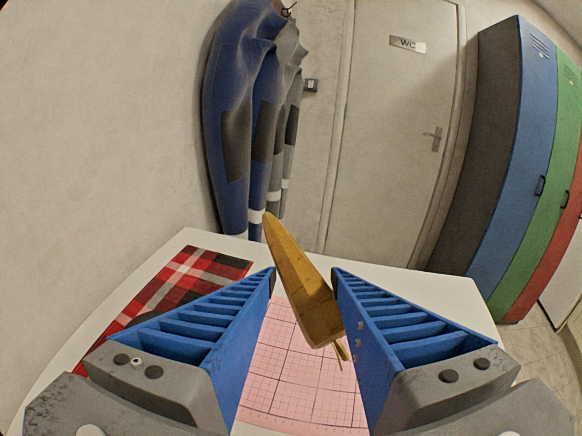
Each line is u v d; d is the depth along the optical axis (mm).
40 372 113
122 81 252
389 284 424
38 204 157
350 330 88
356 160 1264
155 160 400
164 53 315
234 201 621
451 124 1014
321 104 1146
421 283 428
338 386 235
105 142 263
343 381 242
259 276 136
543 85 407
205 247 483
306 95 1139
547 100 430
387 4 778
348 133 1204
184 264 422
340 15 871
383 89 1043
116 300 303
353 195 1363
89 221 261
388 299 87
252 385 229
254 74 523
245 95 558
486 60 682
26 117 103
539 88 427
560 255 691
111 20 161
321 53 1007
